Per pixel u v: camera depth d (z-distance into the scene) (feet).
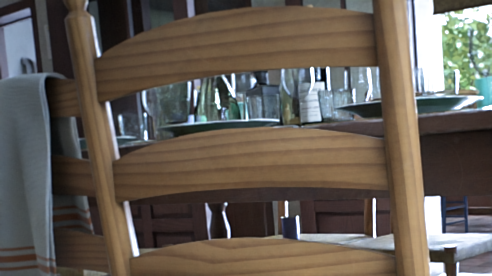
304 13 2.273
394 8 2.145
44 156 3.511
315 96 5.676
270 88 5.624
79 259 3.703
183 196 4.691
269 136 2.430
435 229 13.494
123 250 2.867
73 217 3.862
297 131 2.389
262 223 14.458
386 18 2.153
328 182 2.383
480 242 6.844
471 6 24.300
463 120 3.325
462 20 38.578
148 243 11.925
